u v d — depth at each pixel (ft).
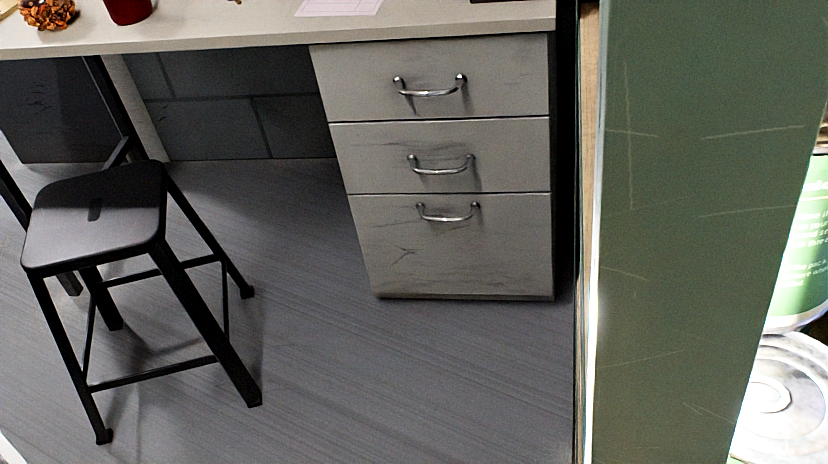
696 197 0.485
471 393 5.288
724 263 0.521
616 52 0.422
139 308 6.361
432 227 5.249
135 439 5.430
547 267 5.351
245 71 6.871
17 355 6.186
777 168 0.460
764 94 0.427
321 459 5.094
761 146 0.451
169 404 5.606
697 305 0.554
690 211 0.493
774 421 1.079
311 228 6.754
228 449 5.257
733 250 0.511
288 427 5.312
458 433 5.080
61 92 7.381
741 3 0.392
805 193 0.975
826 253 1.057
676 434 0.672
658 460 0.706
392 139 4.764
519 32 4.075
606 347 0.603
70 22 4.807
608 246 0.526
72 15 4.792
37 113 7.620
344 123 4.740
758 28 0.400
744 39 0.406
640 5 0.401
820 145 0.923
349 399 5.402
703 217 0.495
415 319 5.835
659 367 0.610
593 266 0.646
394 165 4.910
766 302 0.541
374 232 5.372
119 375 5.875
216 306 6.246
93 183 5.007
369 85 4.506
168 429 5.449
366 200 5.166
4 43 4.732
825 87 0.418
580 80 2.356
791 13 0.392
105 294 5.995
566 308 5.694
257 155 7.560
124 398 5.708
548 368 5.340
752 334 0.566
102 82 6.946
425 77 4.408
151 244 4.549
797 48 0.405
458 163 4.818
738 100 0.432
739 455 1.040
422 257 5.476
